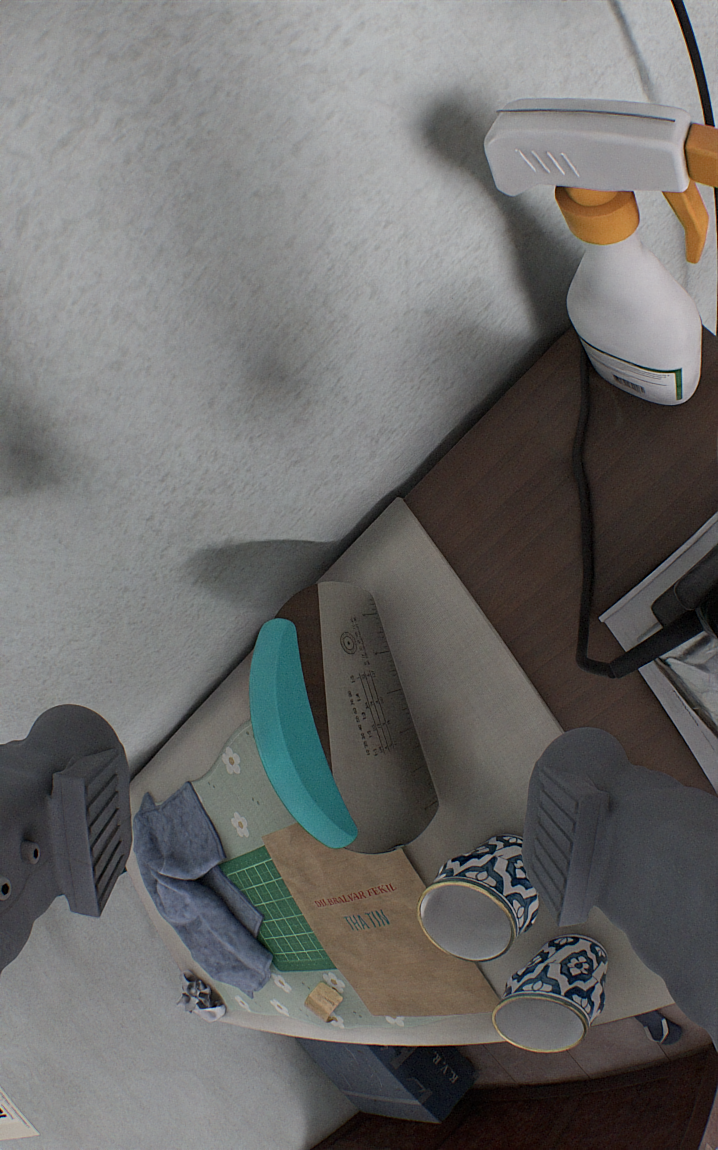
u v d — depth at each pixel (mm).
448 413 351
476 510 353
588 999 181
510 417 339
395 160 164
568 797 94
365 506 398
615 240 142
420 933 330
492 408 349
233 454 271
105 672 385
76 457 207
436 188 185
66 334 156
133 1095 599
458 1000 295
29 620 274
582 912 83
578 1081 693
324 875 396
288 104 123
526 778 300
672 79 145
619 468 289
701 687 190
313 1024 399
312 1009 367
